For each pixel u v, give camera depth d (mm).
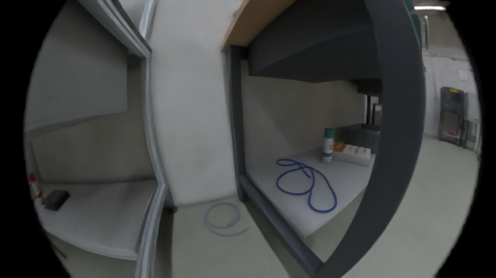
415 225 224
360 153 654
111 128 441
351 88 1152
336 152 731
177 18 463
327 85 970
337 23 165
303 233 294
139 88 480
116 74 280
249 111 742
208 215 626
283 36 319
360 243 103
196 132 647
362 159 602
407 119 65
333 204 382
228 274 312
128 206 342
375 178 101
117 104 309
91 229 149
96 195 319
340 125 1152
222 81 648
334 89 1019
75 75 91
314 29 219
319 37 215
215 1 510
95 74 168
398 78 66
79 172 332
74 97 102
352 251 111
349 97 1155
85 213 188
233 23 370
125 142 491
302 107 895
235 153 661
